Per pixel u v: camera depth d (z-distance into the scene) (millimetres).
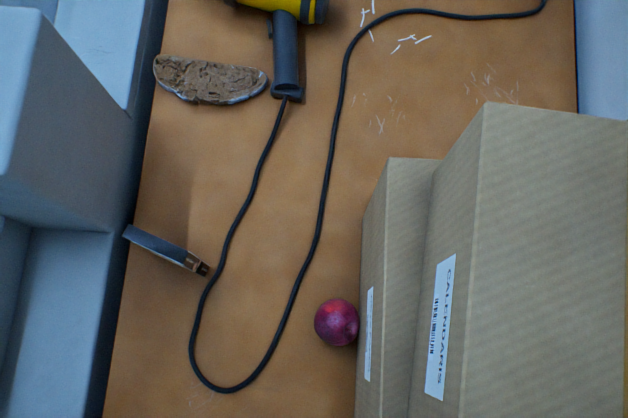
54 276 782
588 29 868
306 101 854
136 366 761
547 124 365
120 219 821
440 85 861
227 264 795
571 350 331
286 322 775
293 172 827
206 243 802
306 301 782
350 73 866
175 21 887
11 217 736
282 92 836
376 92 858
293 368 761
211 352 766
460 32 883
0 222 727
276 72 827
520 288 340
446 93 858
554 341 333
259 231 806
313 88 860
